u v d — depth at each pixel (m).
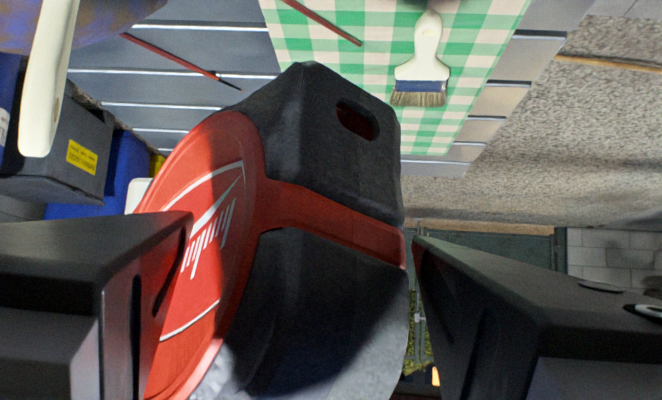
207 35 0.491
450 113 0.638
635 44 1.995
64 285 0.056
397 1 0.417
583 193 4.330
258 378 0.094
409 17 0.438
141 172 3.612
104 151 3.096
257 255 0.099
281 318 0.094
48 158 2.557
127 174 3.397
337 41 0.484
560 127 2.914
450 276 0.093
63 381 0.050
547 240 5.855
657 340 0.062
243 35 0.486
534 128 2.956
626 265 5.721
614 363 0.062
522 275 0.085
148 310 0.080
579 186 4.121
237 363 0.097
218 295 0.107
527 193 4.457
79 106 2.800
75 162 2.790
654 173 3.636
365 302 0.105
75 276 0.056
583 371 0.060
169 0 0.437
